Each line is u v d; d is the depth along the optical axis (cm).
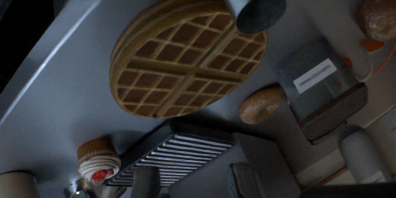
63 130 42.3
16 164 44.7
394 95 65.9
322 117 45.0
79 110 40.1
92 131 45.4
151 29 28.5
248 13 26.1
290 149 78.6
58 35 30.4
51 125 40.3
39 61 31.7
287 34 43.8
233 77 40.5
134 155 50.7
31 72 32.4
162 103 39.3
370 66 54.2
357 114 70.5
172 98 38.9
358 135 64.7
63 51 31.0
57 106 37.7
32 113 36.7
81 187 56.5
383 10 40.9
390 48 63.7
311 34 46.1
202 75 37.3
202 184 63.1
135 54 29.8
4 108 35.2
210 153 60.1
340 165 72.4
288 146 79.0
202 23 29.7
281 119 70.5
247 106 54.0
